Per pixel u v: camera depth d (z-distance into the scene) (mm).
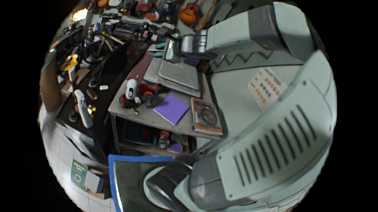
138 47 1248
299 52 74
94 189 472
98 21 1637
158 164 329
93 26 1472
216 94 1478
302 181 231
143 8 1524
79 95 304
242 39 142
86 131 427
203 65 1378
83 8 886
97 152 611
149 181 178
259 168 67
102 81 681
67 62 896
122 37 1762
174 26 1928
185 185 129
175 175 188
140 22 1971
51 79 589
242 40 144
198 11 1877
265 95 767
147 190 215
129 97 673
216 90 1505
